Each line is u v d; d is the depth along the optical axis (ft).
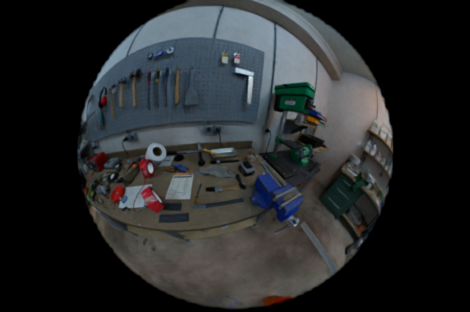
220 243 2.236
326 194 3.343
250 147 3.150
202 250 1.868
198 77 1.605
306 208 3.487
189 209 1.050
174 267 0.903
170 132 2.166
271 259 1.606
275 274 0.983
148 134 1.899
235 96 2.152
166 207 0.954
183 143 2.478
